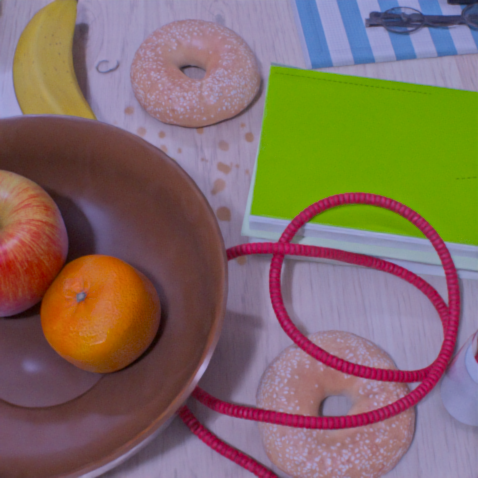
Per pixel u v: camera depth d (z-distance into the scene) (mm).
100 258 442
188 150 541
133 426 427
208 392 460
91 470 364
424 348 473
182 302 462
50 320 431
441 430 449
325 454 418
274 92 508
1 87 568
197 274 457
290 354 445
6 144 471
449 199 475
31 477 407
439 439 447
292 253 458
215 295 421
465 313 484
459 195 476
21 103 527
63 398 451
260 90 566
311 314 484
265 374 446
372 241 477
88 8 605
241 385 462
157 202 474
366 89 513
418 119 502
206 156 539
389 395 433
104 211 492
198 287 455
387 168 485
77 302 431
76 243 491
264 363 469
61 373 458
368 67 577
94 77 572
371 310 485
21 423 439
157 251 479
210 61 553
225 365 468
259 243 458
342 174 483
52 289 440
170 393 431
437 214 471
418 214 460
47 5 569
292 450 419
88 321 422
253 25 596
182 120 538
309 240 484
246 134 547
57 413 444
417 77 573
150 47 553
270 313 484
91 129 461
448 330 450
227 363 469
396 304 487
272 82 511
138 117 555
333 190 478
